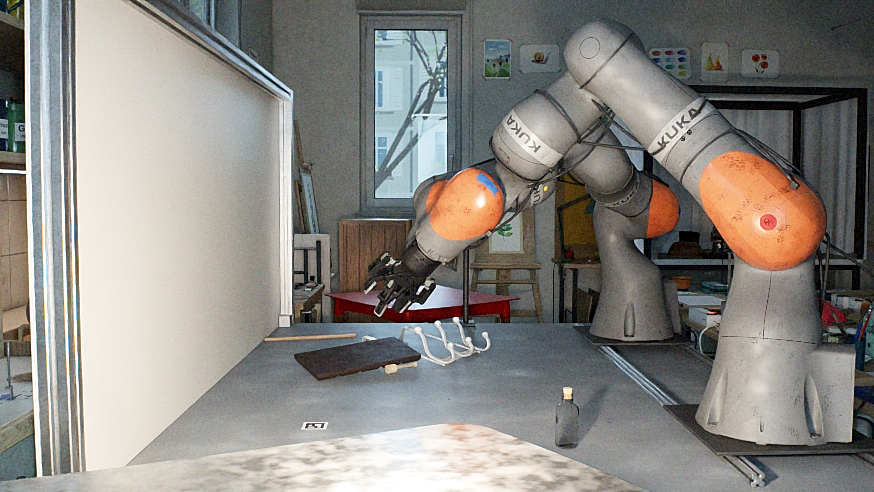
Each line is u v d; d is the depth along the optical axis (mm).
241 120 2009
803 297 1304
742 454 1209
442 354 2101
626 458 1263
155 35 1353
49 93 923
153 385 1350
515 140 1467
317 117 5907
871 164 5984
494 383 1777
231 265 1910
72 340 956
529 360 2025
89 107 1085
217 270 1779
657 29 5904
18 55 1830
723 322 1350
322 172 5931
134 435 1256
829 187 4944
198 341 1626
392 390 1711
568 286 6005
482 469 690
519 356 2076
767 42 5920
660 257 4625
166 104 1417
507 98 5918
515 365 1965
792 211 1207
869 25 5923
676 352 2123
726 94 5938
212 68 1727
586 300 5579
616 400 1626
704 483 1148
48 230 932
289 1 5855
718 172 1280
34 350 931
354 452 735
